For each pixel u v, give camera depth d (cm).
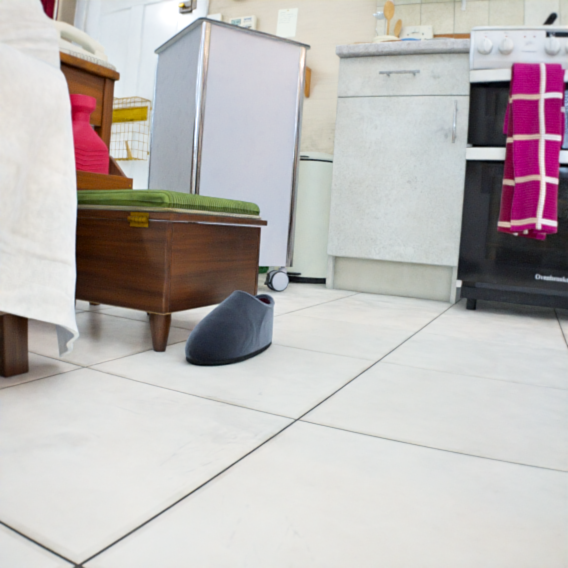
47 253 64.3
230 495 44.3
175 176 178.6
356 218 199.3
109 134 131.5
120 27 303.7
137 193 90.1
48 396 64.6
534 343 120.4
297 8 251.9
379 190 194.7
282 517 41.2
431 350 107.6
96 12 310.2
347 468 51.0
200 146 165.9
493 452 55.9
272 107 178.4
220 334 86.5
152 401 66.6
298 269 225.2
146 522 39.0
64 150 66.3
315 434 59.6
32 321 109.1
